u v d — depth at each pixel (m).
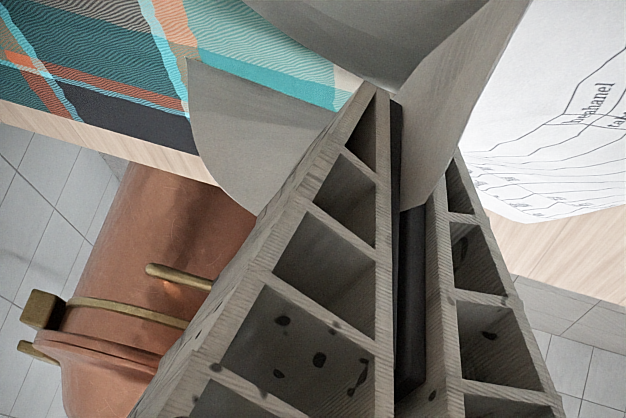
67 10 0.269
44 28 0.287
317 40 0.213
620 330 3.668
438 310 0.071
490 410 0.070
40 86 0.340
